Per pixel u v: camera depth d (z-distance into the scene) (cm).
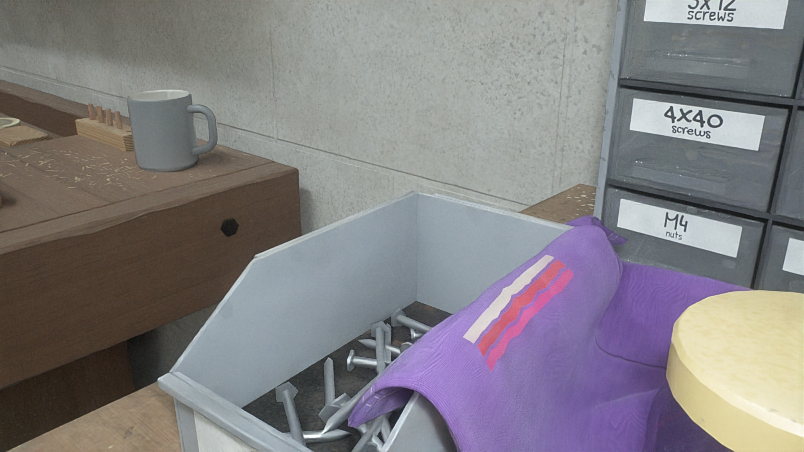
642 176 40.1
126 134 97.8
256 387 30.8
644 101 38.8
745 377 15.3
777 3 32.9
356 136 84.1
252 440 23.2
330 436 28.2
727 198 38.3
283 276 30.5
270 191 87.7
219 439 25.9
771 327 17.4
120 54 119.8
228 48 97.3
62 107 127.5
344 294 34.4
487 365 22.6
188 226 79.7
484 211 35.0
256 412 30.1
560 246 29.2
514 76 66.3
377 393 21.8
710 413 15.3
